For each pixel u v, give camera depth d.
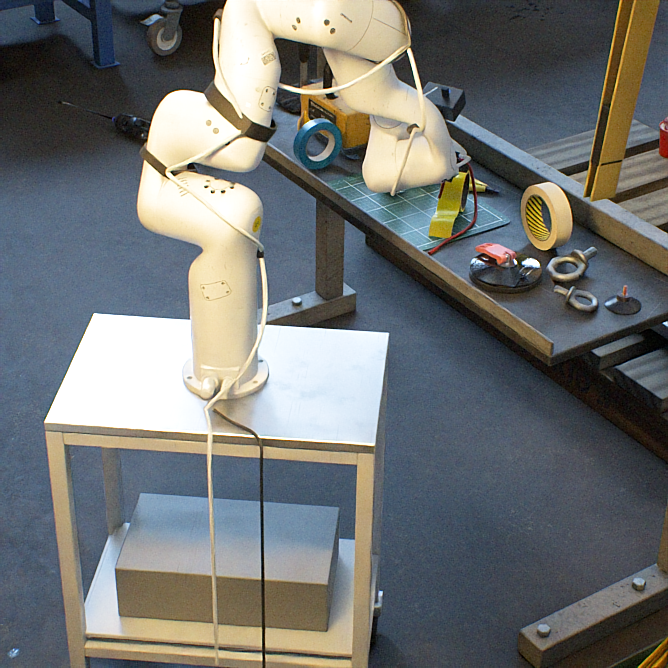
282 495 2.913
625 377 3.056
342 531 2.823
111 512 2.475
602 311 2.345
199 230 1.978
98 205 3.937
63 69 4.717
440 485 2.948
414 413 3.156
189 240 2.007
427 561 2.755
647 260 2.469
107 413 2.068
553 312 2.340
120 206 3.935
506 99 4.580
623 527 2.849
